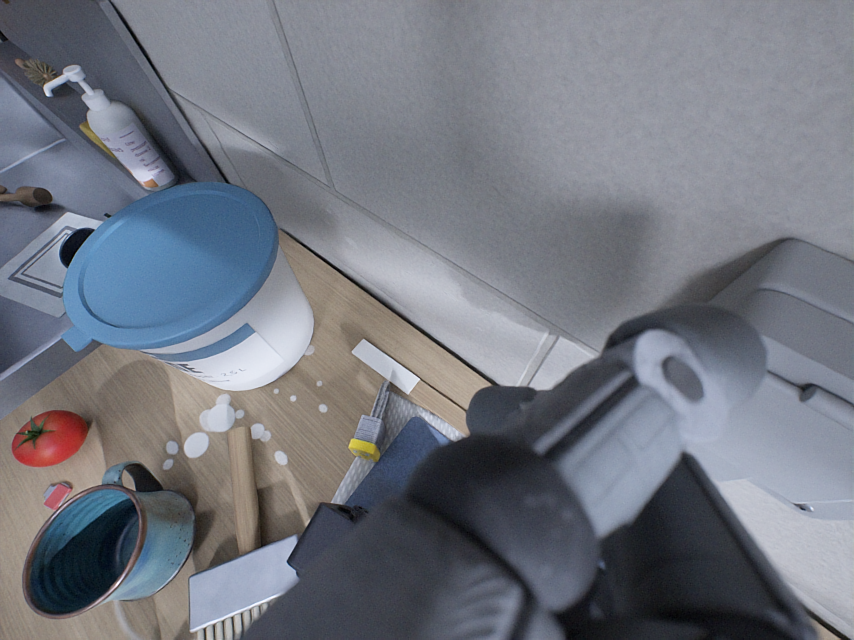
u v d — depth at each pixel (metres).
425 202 0.270
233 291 0.293
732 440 0.146
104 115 0.566
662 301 0.190
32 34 0.755
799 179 0.119
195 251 0.321
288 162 0.385
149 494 0.323
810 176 0.117
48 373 0.548
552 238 0.211
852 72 0.097
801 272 0.121
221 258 0.315
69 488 0.376
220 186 0.359
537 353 0.317
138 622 0.320
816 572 0.269
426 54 0.180
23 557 0.350
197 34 0.321
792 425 0.122
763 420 0.128
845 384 0.105
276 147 0.378
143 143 0.615
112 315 0.292
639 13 0.117
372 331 0.452
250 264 0.310
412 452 0.374
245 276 0.300
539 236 0.216
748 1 0.100
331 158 0.317
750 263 0.148
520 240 0.230
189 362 0.329
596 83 0.139
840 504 0.138
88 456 0.395
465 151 0.208
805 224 0.127
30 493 0.379
